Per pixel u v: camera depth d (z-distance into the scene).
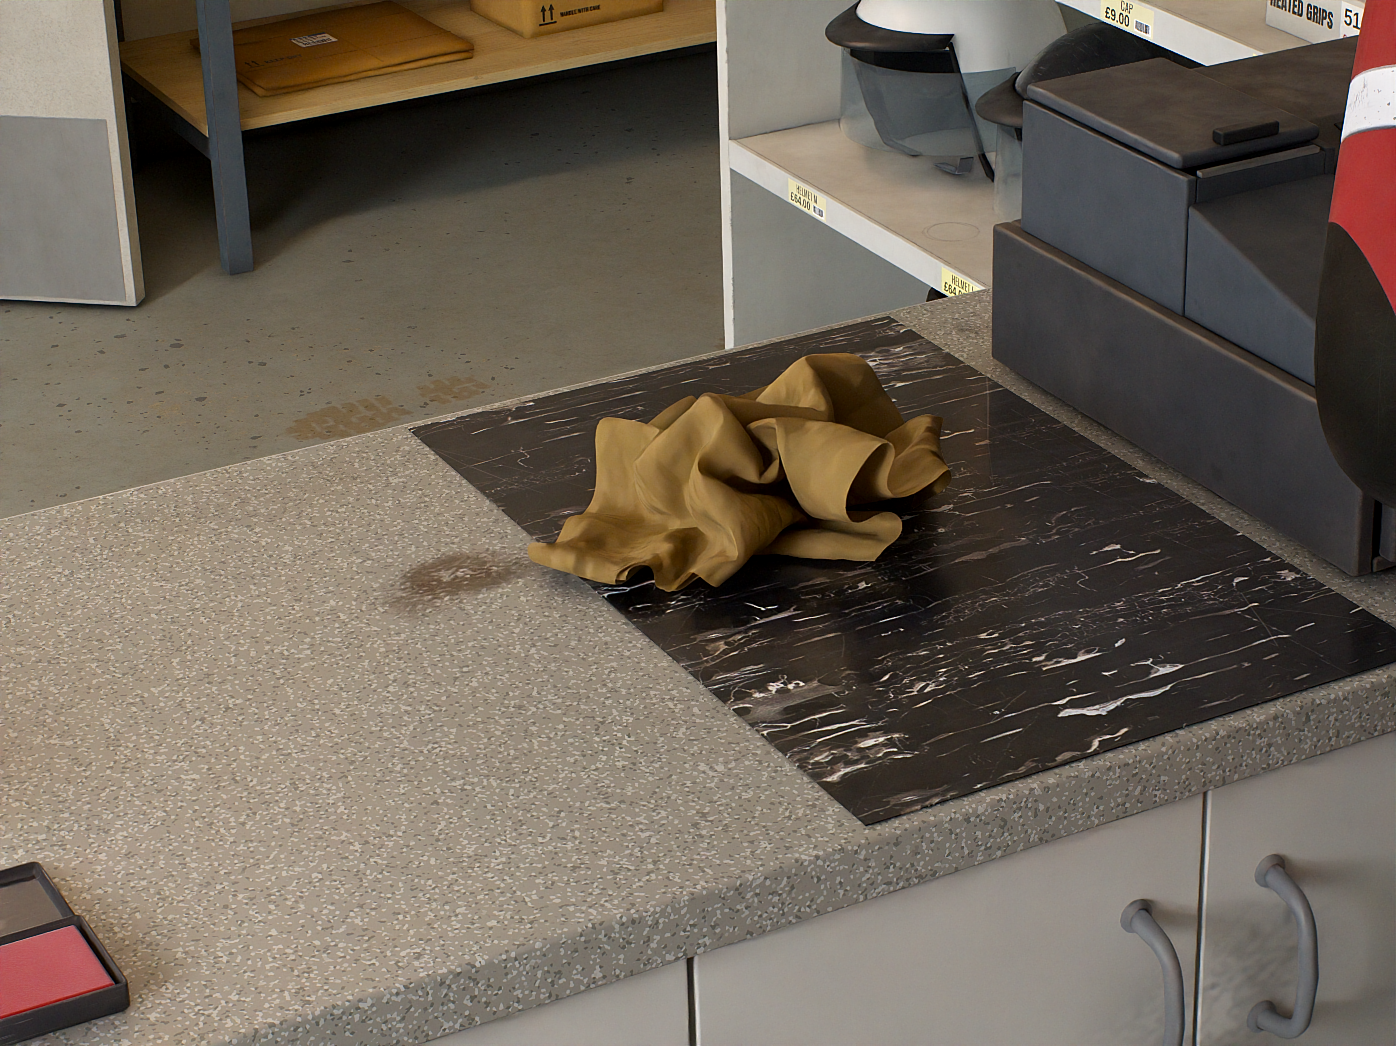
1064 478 2.090
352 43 5.217
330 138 5.562
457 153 5.474
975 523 2.034
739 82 3.895
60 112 4.754
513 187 5.316
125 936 1.637
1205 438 2.046
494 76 5.130
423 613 1.947
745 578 1.974
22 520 2.079
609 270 4.970
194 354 4.714
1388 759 1.887
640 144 5.490
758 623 1.921
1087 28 3.483
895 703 1.829
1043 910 1.798
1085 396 2.160
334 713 1.839
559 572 1.992
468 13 5.417
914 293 4.137
